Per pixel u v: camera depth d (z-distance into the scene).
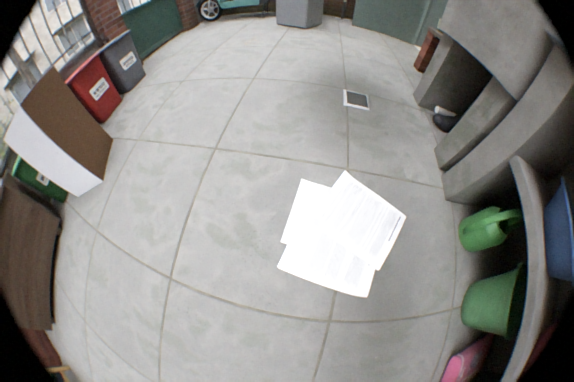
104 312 0.319
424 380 0.215
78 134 0.428
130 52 0.781
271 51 1.054
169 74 0.991
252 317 0.399
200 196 0.565
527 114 0.146
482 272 0.386
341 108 0.758
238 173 0.605
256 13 1.792
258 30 1.326
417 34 1.288
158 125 0.735
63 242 0.413
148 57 1.299
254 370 0.312
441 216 0.520
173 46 1.335
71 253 0.400
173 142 0.678
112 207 0.533
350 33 1.341
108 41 0.683
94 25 0.447
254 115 0.734
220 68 0.955
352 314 0.397
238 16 1.755
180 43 1.352
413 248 0.476
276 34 1.244
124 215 0.521
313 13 1.221
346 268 0.460
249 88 0.830
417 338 0.325
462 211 0.522
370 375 0.282
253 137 0.677
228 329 0.376
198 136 0.687
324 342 0.361
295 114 0.734
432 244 0.475
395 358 0.302
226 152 0.646
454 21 0.311
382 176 0.601
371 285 0.434
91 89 0.589
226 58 1.025
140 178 0.597
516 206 0.382
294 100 0.779
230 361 0.323
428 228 0.503
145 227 0.506
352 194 0.565
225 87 0.845
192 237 0.501
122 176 0.603
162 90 0.890
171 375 0.257
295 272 0.459
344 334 0.368
